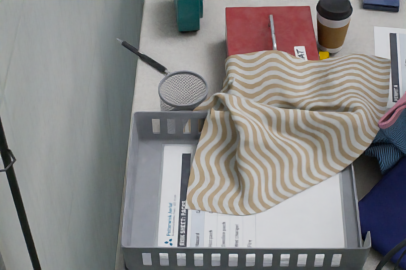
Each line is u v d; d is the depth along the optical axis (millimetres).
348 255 1221
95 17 1728
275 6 1623
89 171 1684
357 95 1416
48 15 1266
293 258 1228
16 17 1071
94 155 1747
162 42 1677
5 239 1023
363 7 1739
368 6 1735
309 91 1474
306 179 1363
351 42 1676
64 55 1401
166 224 1310
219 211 1324
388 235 1346
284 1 1756
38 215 1211
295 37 1567
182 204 1334
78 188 1555
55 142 1339
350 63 1474
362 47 1667
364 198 1386
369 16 1726
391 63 1637
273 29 1535
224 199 1339
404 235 1354
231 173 1372
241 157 1342
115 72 2056
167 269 1255
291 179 1361
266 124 1381
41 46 1226
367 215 1364
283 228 1304
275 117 1377
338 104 1405
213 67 1631
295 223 1310
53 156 1324
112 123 2018
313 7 1744
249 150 1341
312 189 1352
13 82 1060
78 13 1523
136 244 1288
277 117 1376
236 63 1512
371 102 1415
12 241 1058
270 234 1297
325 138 1375
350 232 1300
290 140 1382
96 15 1740
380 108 1420
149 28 1704
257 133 1348
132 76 2429
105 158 1906
